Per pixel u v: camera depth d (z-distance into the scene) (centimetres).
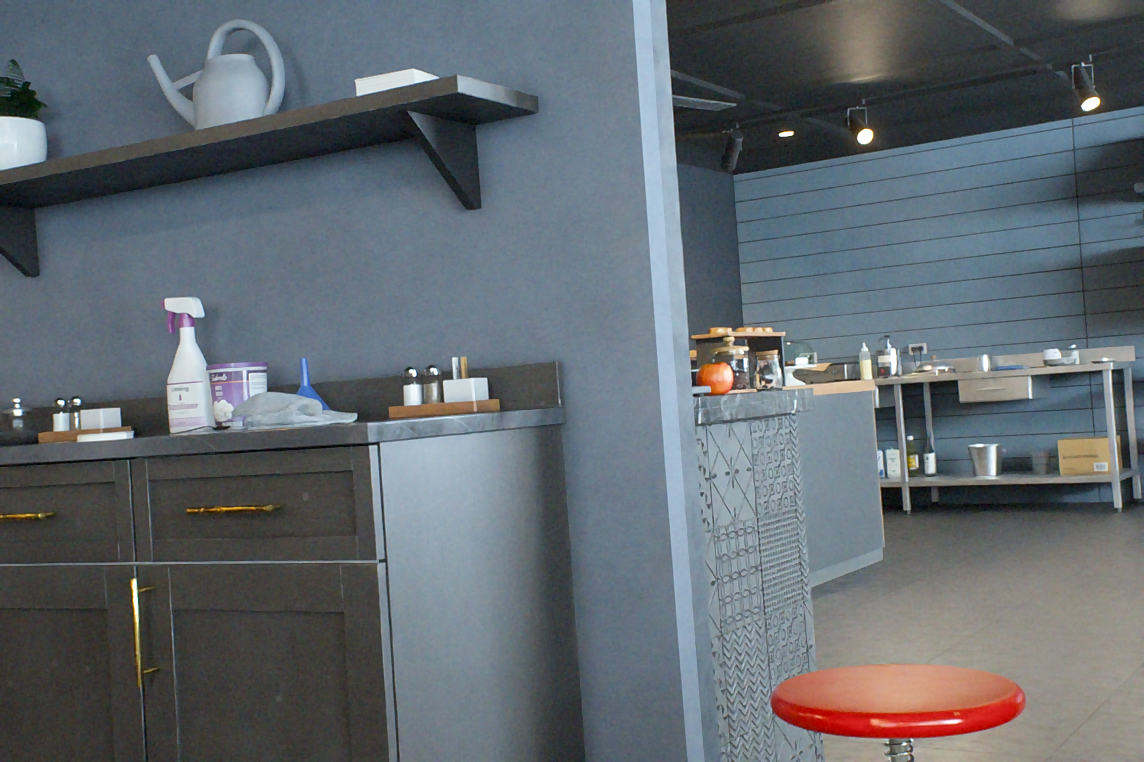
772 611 290.0
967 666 443.6
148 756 230.0
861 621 535.7
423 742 210.5
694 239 1000.2
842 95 796.0
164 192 298.7
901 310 997.1
